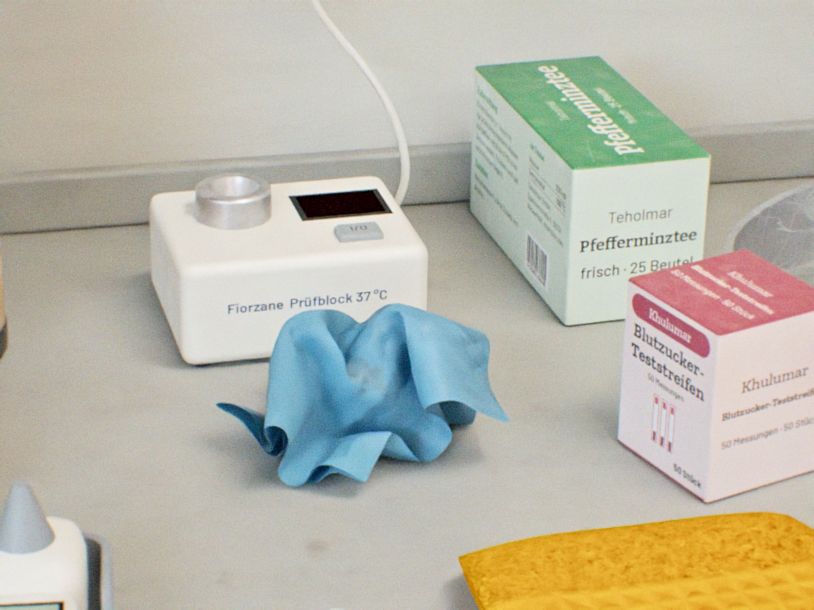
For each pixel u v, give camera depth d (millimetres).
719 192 1227
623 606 832
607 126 1091
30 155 1174
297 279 1022
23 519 814
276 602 863
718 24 1228
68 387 1014
